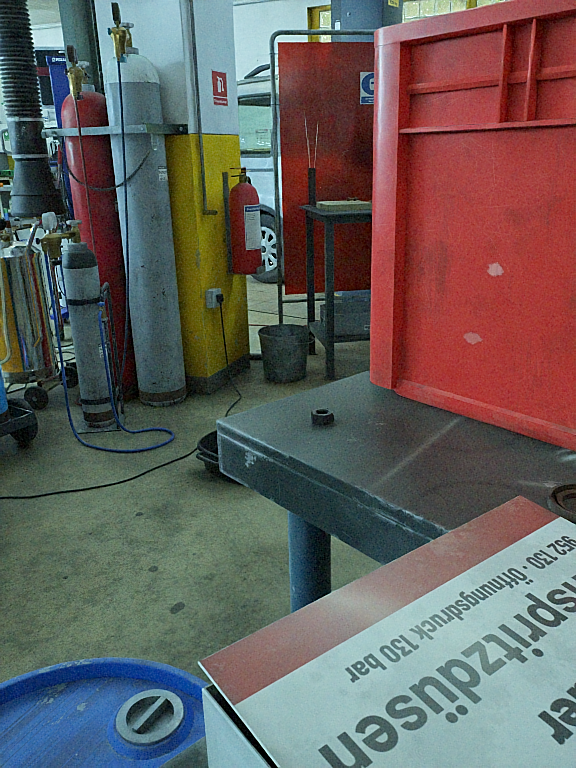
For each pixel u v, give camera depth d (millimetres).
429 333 586
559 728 196
